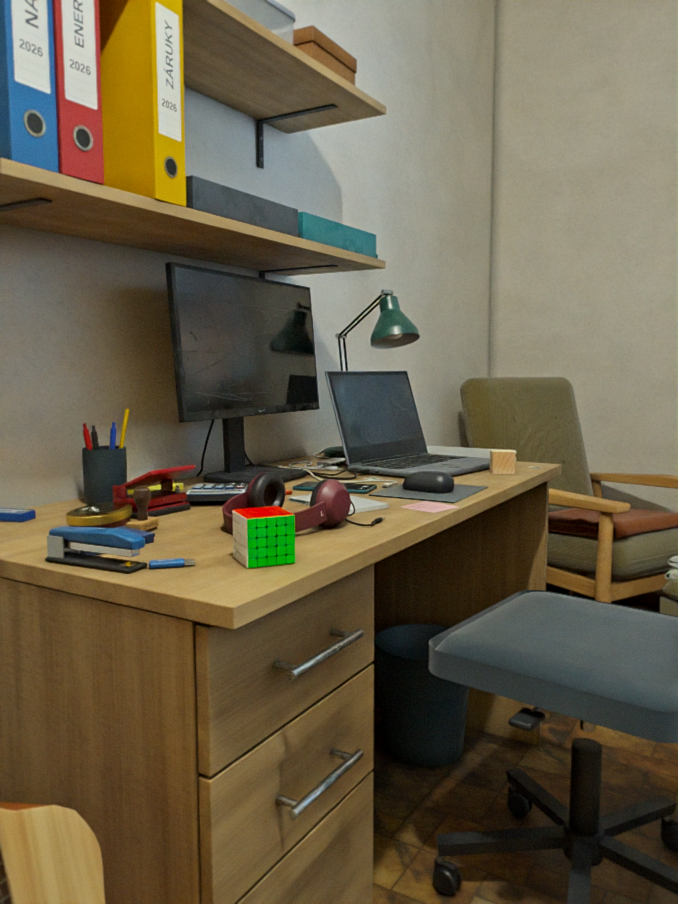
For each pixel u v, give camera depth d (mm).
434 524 1183
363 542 1028
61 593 891
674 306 2917
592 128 3013
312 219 1550
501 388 2818
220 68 1495
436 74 2684
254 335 1580
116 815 876
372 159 2313
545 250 3153
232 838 833
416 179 2588
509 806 1634
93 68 1028
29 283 1293
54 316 1340
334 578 921
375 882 1422
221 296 1485
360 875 1110
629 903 1365
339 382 1764
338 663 1019
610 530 2224
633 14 2898
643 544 2325
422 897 1381
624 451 3062
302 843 963
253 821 866
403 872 1450
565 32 3033
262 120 1798
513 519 1913
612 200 2999
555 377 3013
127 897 879
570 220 3090
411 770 1818
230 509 1141
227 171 1727
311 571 881
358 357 2303
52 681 915
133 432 1519
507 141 3194
